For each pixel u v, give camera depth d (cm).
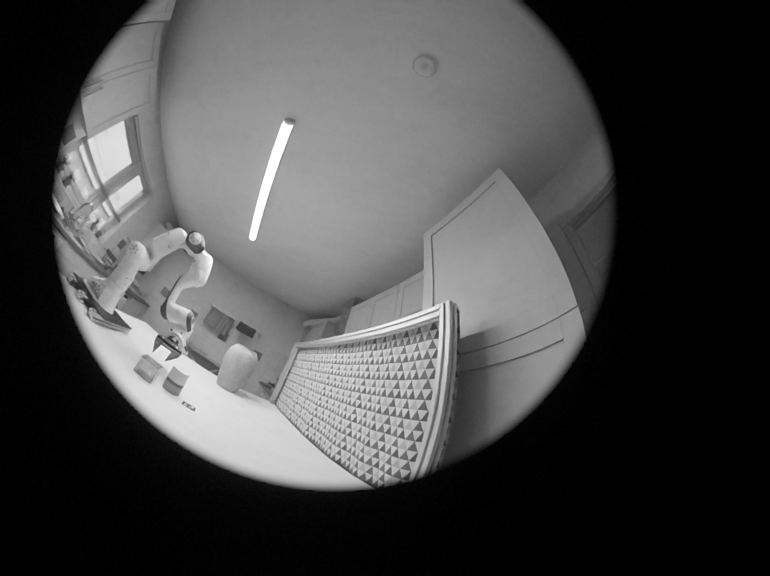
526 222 47.7
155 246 70.3
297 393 94.1
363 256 180.7
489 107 77.3
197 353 180.7
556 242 63.4
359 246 173.9
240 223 212.7
